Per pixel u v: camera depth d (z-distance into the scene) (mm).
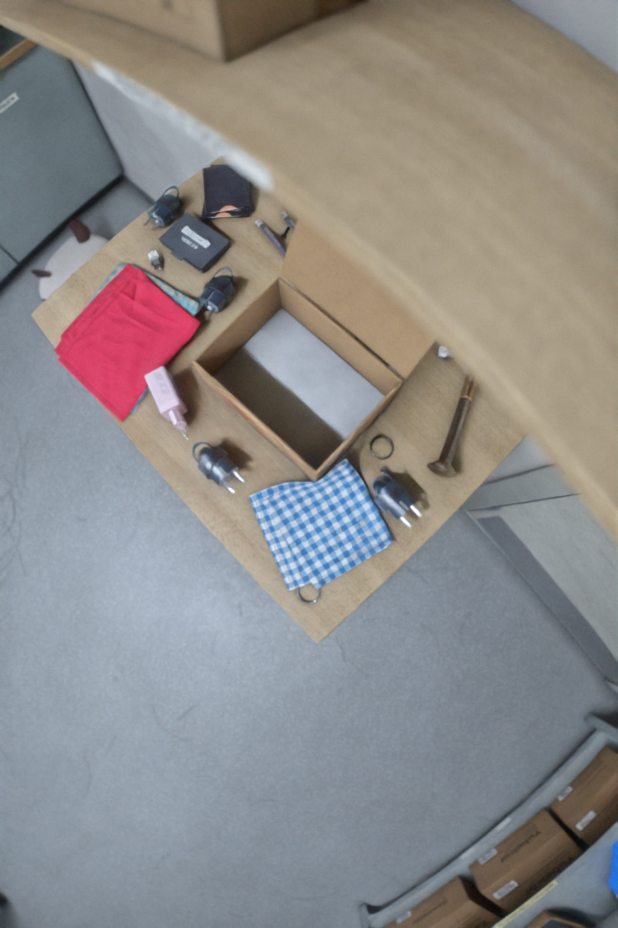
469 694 1451
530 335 201
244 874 1393
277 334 692
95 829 1401
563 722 1441
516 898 1109
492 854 1250
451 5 223
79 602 1469
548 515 990
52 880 1373
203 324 716
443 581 1480
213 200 711
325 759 1434
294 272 593
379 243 204
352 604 685
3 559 1478
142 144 1132
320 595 683
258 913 1376
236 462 700
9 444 1508
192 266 720
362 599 686
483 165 209
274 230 729
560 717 1442
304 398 685
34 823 1397
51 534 1486
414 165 208
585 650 1458
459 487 698
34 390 1523
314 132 210
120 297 710
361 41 217
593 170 210
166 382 659
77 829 1399
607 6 174
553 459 211
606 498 196
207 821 1412
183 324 698
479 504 1288
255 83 213
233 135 210
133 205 1579
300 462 605
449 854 1401
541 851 1125
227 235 728
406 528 694
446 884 1262
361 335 597
